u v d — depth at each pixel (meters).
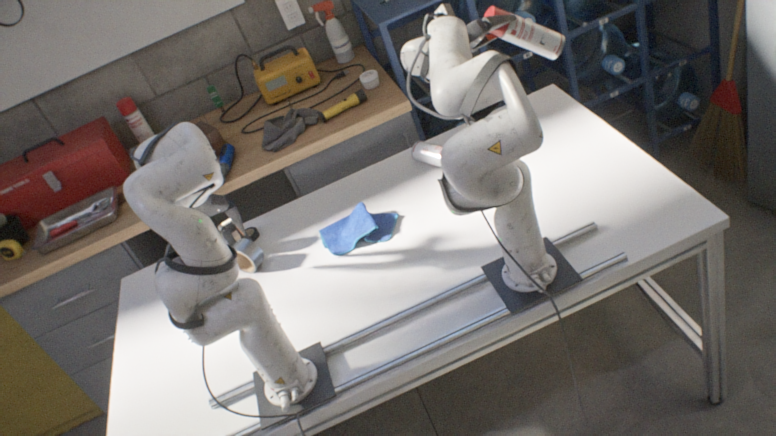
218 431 1.507
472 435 2.135
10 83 2.331
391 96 2.224
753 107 2.248
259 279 1.900
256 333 1.352
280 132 2.226
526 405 2.156
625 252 1.532
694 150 2.856
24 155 2.298
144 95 2.522
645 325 2.246
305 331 1.672
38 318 2.204
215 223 2.881
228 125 2.469
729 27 2.512
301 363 1.474
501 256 1.655
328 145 2.164
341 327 1.642
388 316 1.590
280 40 2.565
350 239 1.872
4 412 2.576
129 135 2.584
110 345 2.343
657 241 1.526
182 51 2.479
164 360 1.759
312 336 1.650
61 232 2.203
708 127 2.626
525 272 1.440
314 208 2.094
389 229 1.872
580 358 2.229
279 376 1.430
